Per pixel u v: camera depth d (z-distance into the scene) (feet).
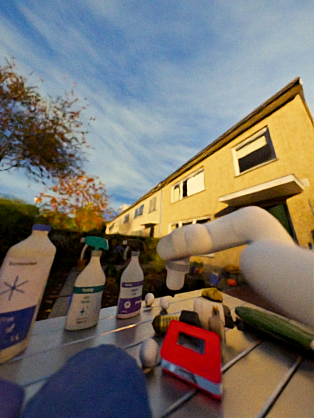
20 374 0.751
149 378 0.771
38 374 0.757
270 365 0.907
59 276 10.378
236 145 15.621
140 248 1.687
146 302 1.660
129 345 1.011
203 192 18.501
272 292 0.454
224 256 13.820
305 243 8.931
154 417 0.600
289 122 11.181
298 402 0.694
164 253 1.117
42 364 0.817
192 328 0.981
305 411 0.656
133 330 1.184
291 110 11.237
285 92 11.058
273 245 0.510
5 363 0.811
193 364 0.762
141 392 0.590
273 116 12.403
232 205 13.608
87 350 0.823
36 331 1.099
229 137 15.883
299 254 0.438
